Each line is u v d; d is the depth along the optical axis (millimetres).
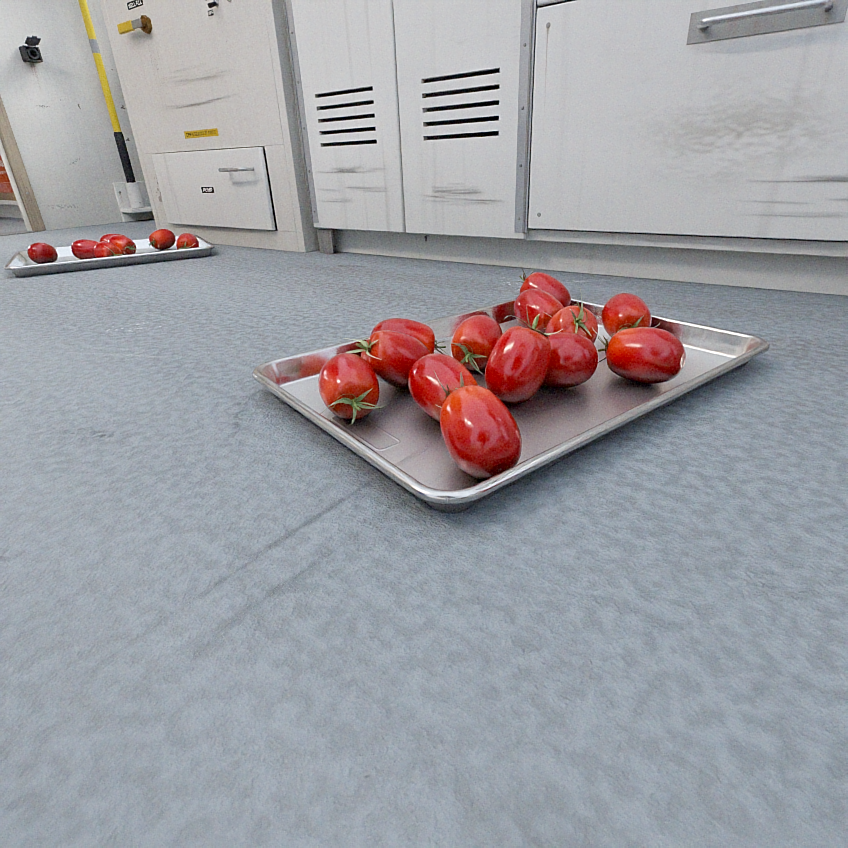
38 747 223
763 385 521
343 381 457
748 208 792
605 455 414
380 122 1113
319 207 1304
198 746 220
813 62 694
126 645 268
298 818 195
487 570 305
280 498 379
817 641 254
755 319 714
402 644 262
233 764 213
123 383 595
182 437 471
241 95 1321
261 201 1400
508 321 747
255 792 203
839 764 204
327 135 1208
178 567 318
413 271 1108
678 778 202
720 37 739
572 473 393
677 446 422
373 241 1307
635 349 507
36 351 713
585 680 240
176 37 1382
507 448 362
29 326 831
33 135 2070
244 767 212
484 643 260
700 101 779
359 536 338
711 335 605
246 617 281
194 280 1113
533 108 921
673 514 345
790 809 191
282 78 1227
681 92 788
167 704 238
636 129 840
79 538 347
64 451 456
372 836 189
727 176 793
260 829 192
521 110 933
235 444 455
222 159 1430
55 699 243
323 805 198
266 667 253
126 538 345
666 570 300
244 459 431
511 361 469
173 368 633
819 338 636
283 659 257
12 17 1947
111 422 505
